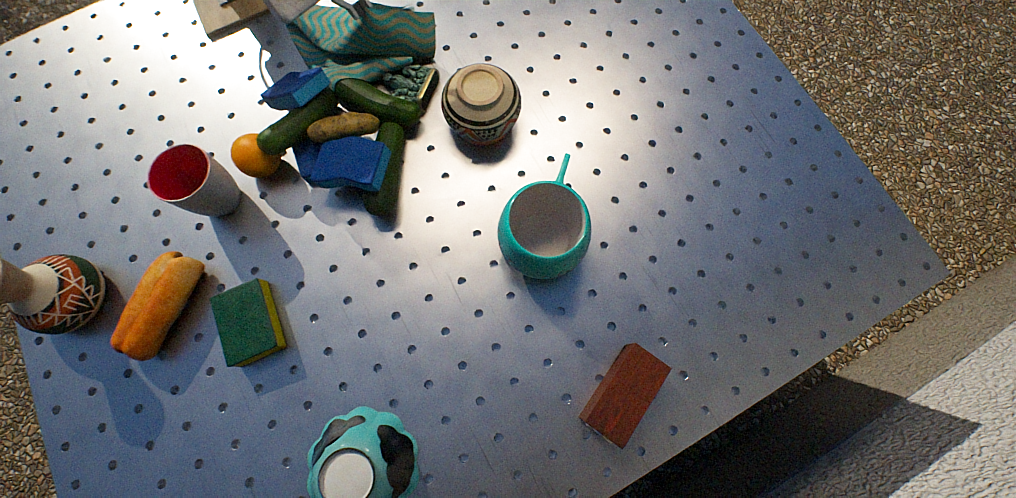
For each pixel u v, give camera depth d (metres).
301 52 0.752
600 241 0.676
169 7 0.789
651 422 0.606
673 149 0.719
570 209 0.627
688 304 0.651
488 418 0.606
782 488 0.955
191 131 0.721
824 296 0.655
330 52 0.738
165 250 0.666
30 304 0.567
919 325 1.362
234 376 0.618
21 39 0.770
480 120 0.643
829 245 0.677
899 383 1.092
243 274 0.657
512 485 0.584
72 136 0.718
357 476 0.528
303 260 0.664
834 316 0.647
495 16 0.787
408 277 0.659
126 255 0.664
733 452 1.232
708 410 0.613
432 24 0.720
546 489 0.583
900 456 0.840
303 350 0.629
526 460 0.592
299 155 0.681
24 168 0.702
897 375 1.137
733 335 0.639
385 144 0.670
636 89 0.749
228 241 0.671
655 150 0.718
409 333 0.637
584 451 0.596
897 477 0.789
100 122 0.725
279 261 0.663
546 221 0.671
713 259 0.670
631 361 0.575
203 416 0.603
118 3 0.792
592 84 0.751
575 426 0.604
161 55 0.761
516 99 0.660
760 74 0.760
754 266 0.667
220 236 0.673
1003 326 1.071
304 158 0.680
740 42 0.777
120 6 0.795
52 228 0.681
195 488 0.578
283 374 0.619
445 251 0.682
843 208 0.694
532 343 0.634
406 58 0.727
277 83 0.703
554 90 0.747
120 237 0.671
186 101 0.737
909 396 1.024
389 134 0.674
